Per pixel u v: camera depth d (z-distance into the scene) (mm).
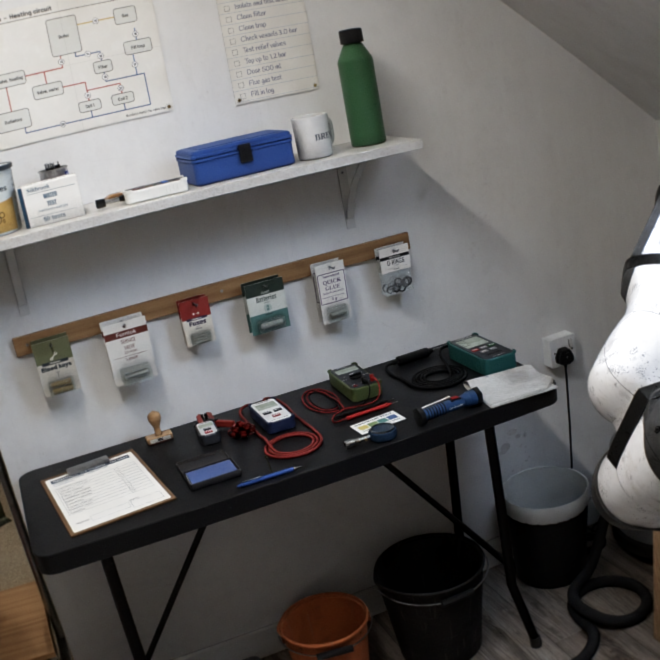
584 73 2444
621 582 2480
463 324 2483
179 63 2038
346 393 2211
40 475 2081
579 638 2324
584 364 2674
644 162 2590
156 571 2314
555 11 2187
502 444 2628
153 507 1841
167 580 2332
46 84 1936
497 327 2526
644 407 942
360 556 2536
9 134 1932
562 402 2676
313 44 2144
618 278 2649
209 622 2407
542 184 2474
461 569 2444
